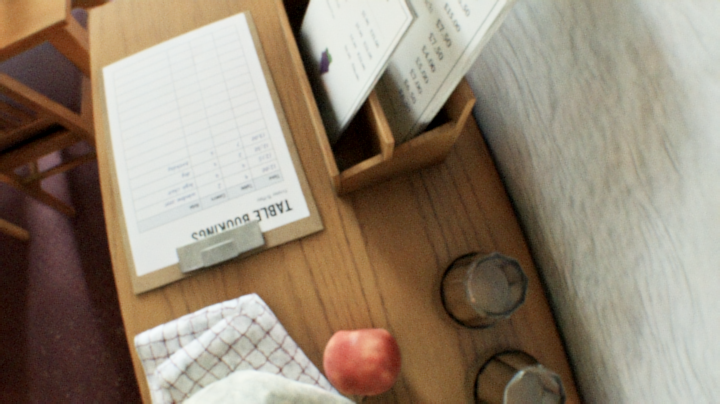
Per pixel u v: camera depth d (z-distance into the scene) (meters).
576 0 0.258
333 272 0.456
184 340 0.423
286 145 0.491
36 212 1.409
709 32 0.166
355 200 0.475
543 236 0.427
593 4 0.243
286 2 0.495
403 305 0.445
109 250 1.365
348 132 0.484
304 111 0.505
